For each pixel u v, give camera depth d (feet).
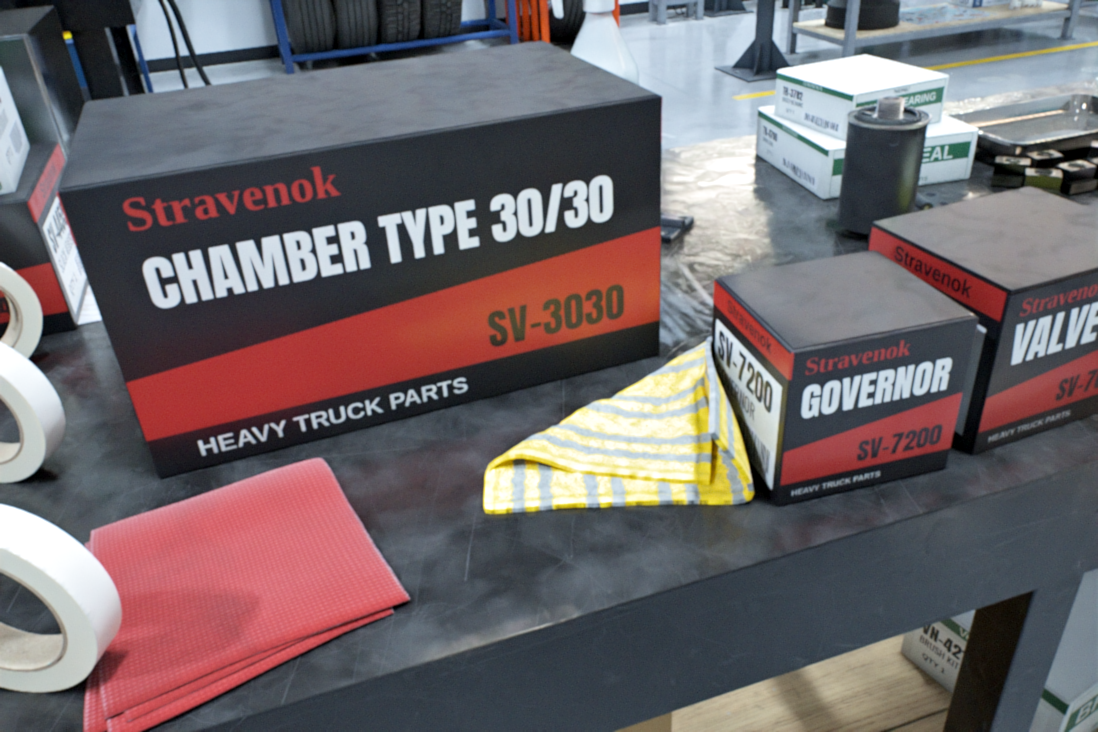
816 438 1.799
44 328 2.745
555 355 2.313
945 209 2.148
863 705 3.851
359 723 1.607
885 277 1.922
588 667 1.739
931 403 1.834
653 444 2.047
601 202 2.149
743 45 20.717
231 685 1.534
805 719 3.807
